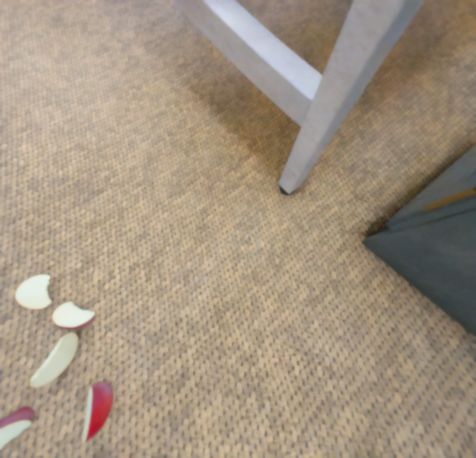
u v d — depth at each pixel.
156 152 0.480
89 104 0.524
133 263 0.389
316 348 0.342
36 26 0.606
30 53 0.572
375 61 0.189
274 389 0.323
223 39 0.307
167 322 0.353
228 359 0.335
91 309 0.362
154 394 0.321
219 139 0.497
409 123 0.510
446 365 0.341
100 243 0.402
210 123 0.514
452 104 0.527
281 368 0.332
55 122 0.502
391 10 0.154
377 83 0.556
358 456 0.303
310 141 0.279
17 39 0.586
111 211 0.426
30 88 0.534
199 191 0.445
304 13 0.652
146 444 0.304
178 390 0.323
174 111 0.525
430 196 0.295
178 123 0.512
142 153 0.479
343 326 0.354
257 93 0.549
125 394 0.322
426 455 0.307
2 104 0.514
